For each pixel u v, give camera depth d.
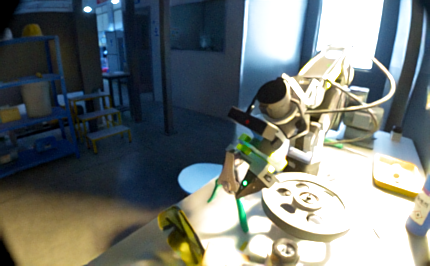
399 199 0.550
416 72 1.319
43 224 1.399
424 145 0.807
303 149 0.567
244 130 3.437
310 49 5.357
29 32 1.715
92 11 11.637
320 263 0.373
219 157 2.534
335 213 0.502
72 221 1.468
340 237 0.367
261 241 0.422
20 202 1.569
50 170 2.065
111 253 0.373
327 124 0.571
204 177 1.071
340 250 0.399
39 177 1.932
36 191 1.731
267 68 4.122
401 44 2.697
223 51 3.481
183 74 4.202
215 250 0.378
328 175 0.656
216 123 3.703
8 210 1.453
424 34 1.169
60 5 13.169
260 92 0.401
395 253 0.381
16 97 2.275
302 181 0.516
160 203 1.738
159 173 2.155
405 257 0.368
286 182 0.511
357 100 0.441
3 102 2.157
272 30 3.880
